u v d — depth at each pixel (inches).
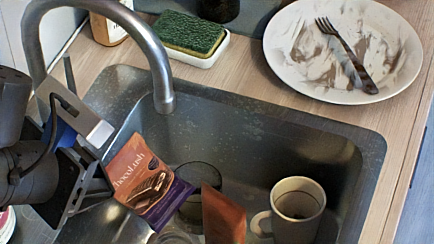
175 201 38.92
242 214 42.09
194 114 49.70
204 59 49.49
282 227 46.94
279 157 49.49
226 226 43.17
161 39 50.30
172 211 40.03
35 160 29.26
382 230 41.81
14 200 28.88
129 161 34.21
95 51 51.46
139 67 50.37
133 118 48.28
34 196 29.50
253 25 52.69
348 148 46.47
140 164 34.63
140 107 48.81
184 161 53.24
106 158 45.83
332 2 53.18
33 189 29.20
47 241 41.63
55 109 27.94
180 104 49.55
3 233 40.07
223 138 50.22
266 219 50.56
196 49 49.53
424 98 48.14
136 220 50.70
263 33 52.18
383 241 41.31
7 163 28.19
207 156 52.00
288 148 48.63
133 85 49.20
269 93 48.64
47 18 48.59
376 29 51.97
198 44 49.66
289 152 48.84
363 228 41.91
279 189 48.07
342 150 46.93
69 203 29.85
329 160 48.01
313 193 48.26
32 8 35.55
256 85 49.12
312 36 51.65
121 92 48.82
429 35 51.99
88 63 50.72
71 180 29.62
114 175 34.08
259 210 51.04
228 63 50.45
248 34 52.19
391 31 51.45
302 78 48.66
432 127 94.99
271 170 50.60
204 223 44.74
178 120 50.64
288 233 47.10
